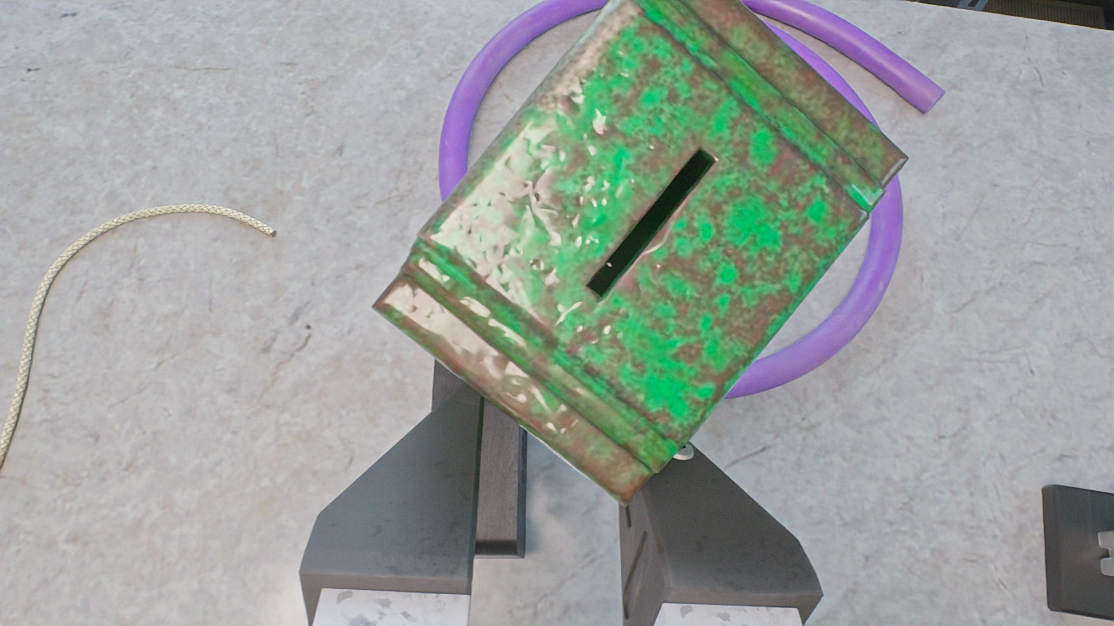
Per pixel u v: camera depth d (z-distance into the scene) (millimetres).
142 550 350
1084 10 1303
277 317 392
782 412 374
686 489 134
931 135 432
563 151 108
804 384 379
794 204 112
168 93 443
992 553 349
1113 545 331
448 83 445
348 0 468
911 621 339
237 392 377
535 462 365
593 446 116
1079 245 407
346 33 458
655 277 111
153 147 429
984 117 437
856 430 370
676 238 111
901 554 349
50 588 343
